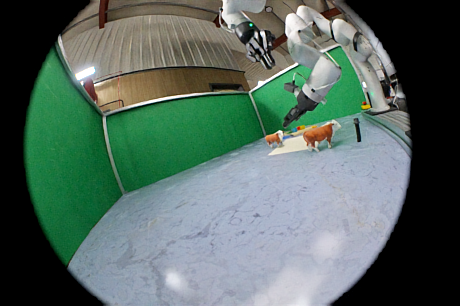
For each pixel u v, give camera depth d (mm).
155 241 138
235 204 205
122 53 1290
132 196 483
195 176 544
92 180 294
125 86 1362
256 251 89
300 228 91
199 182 426
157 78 1656
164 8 1481
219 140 1029
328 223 72
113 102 1230
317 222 84
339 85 507
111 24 919
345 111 540
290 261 58
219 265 82
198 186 383
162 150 779
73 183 163
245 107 1260
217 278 65
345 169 130
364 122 238
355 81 358
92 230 149
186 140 879
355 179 93
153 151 747
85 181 237
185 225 177
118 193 519
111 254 86
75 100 212
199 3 1682
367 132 165
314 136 263
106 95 1185
